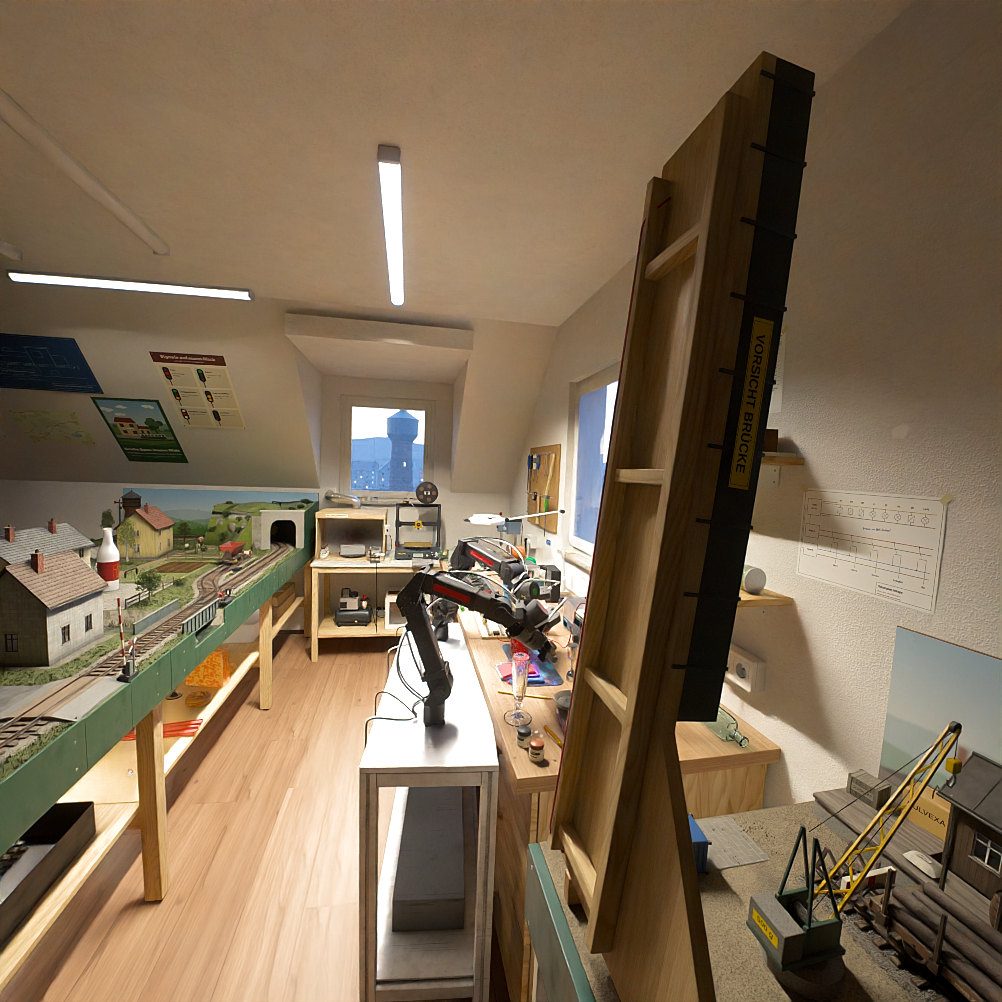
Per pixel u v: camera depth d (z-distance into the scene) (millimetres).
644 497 502
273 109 1137
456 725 1208
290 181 1442
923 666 769
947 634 739
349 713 2570
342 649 3471
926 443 781
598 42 925
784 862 681
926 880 597
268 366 2815
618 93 1055
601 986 503
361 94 1085
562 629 1860
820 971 500
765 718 1125
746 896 622
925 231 783
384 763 1036
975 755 631
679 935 351
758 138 394
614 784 437
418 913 1203
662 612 421
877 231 870
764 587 1146
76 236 1819
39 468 3211
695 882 359
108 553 1920
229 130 1214
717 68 969
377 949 1093
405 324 2649
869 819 715
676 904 360
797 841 529
